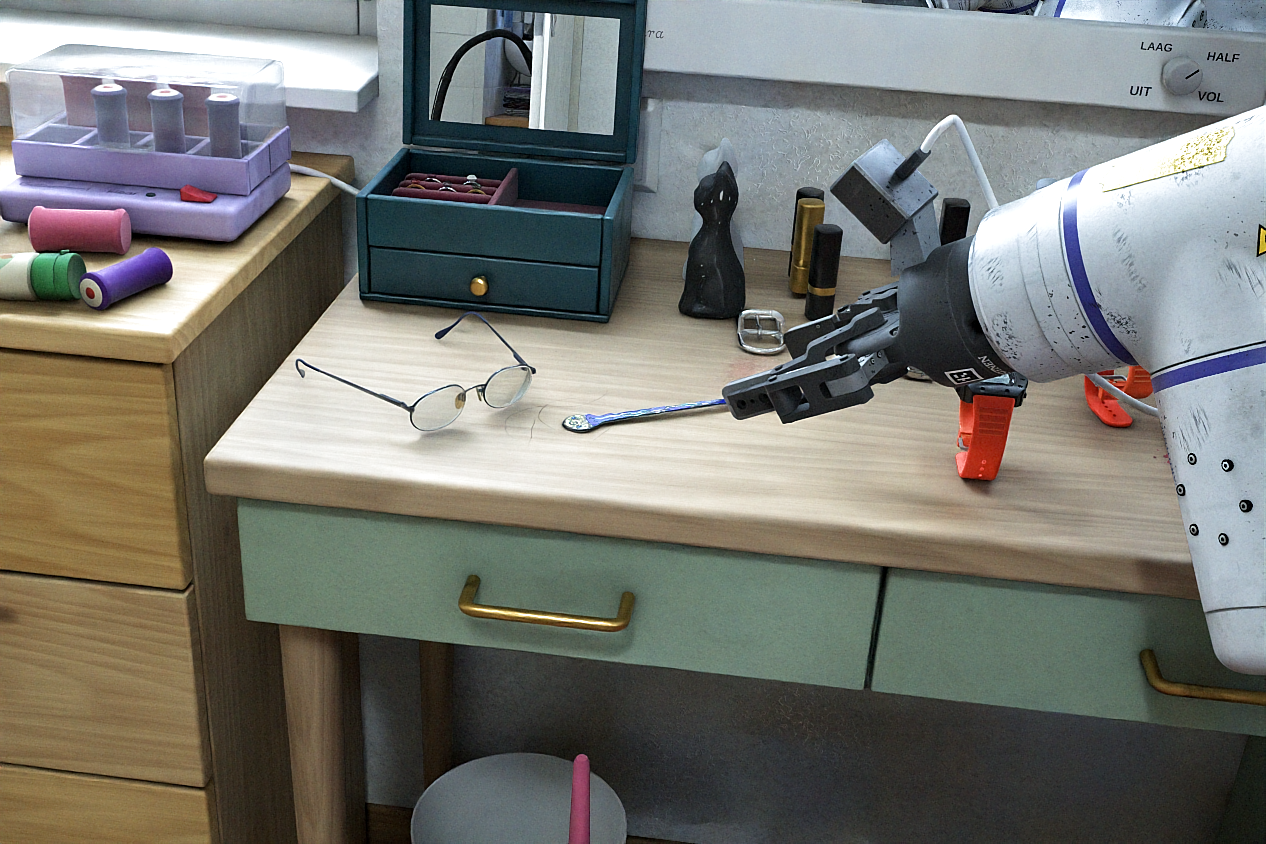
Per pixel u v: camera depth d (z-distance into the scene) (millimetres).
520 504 851
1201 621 847
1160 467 918
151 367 924
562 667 1483
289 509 889
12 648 1040
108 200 1032
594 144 1168
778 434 932
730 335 1072
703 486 865
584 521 851
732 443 917
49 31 1307
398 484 856
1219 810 1464
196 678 1037
